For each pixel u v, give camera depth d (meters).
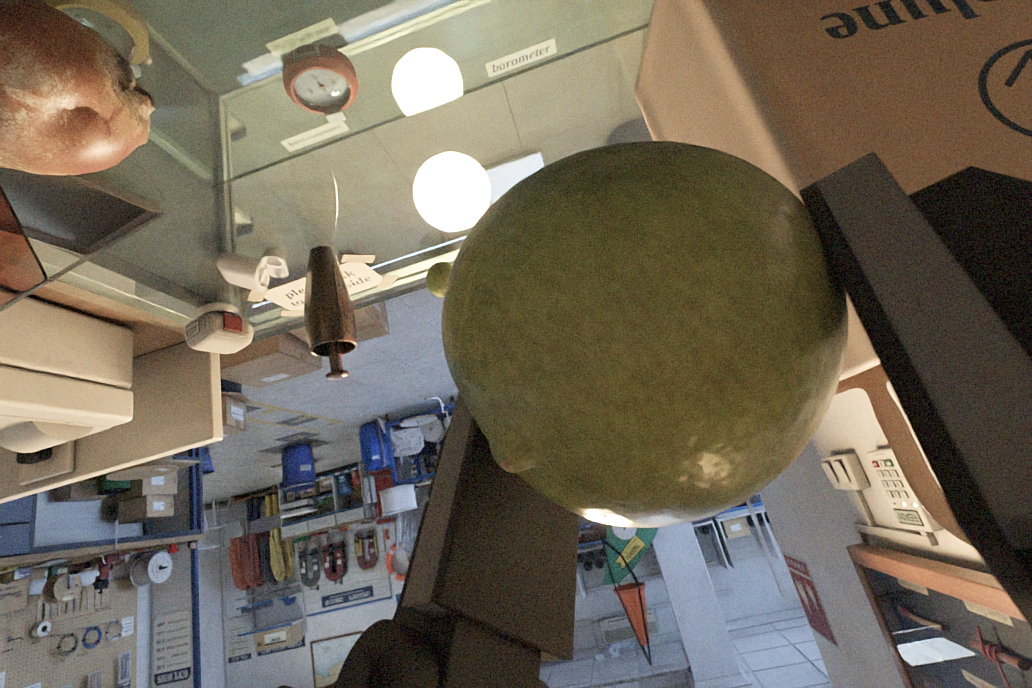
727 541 6.978
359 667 0.051
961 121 0.230
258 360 2.250
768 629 6.347
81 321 0.572
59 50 0.250
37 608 3.591
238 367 2.273
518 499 0.067
